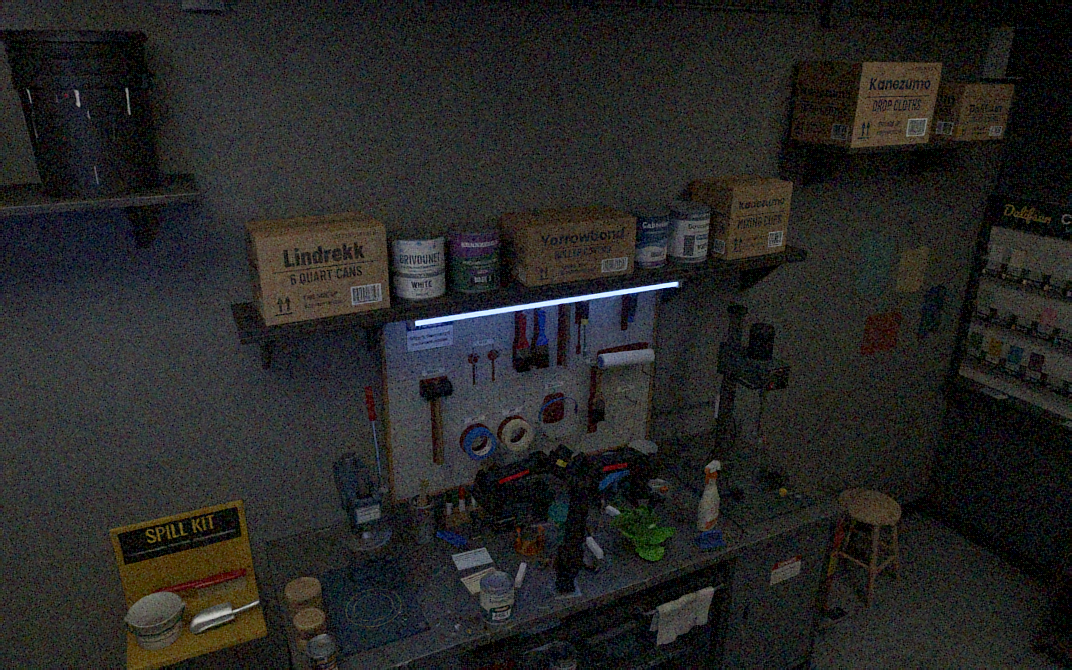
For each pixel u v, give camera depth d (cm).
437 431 264.6
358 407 255.6
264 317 207.8
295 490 255.1
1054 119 342.6
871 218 338.8
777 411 352.9
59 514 222.7
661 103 269.9
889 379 384.1
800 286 332.5
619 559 260.4
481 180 248.7
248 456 243.6
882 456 403.7
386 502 272.9
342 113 222.0
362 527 218.6
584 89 254.6
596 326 286.7
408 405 261.0
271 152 216.6
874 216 339.3
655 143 274.3
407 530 275.0
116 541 231.4
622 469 244.3
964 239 374.4
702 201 281.3
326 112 219.9
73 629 235.9
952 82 309.9
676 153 279.9
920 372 394.3
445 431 271.3
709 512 272.5
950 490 420.7
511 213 255.1
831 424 374.6
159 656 221.1
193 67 200.7
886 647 338.7
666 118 272.9
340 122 222.6
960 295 388.1
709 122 282.0
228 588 247.3
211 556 247.4
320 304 212.8
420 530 264.9
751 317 325.1
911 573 387.3
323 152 223.2
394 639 222.6
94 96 167.0
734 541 270.2
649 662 291.5
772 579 287.4
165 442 230.0
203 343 225.6
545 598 241.5
